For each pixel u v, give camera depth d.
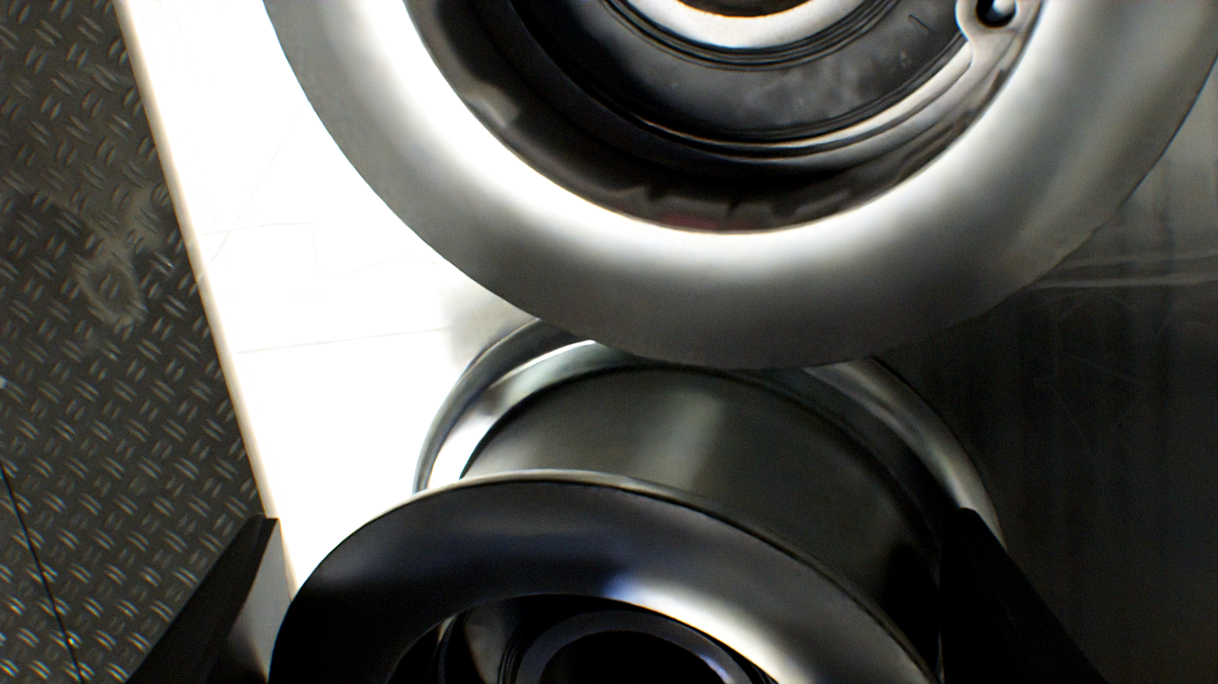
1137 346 0.147
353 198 0.163
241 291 0.173
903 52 0.115
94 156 1.276
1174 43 0.097
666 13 0.117
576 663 0.163
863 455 0.154
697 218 0.114
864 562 0.142
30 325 1.380
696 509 0.124
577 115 0.121
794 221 0.111
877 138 0.115
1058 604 0.163
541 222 0.115
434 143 0.114
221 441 1.383
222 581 0.140
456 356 0.169
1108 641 0.163
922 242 0.108
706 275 0.113
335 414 0.177
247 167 0.165
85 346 1.374
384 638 0.139
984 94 0.106
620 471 0.140
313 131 0.161
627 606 0.146
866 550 0.143
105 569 1.499
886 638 0.124
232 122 0.163
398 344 0.170
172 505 1.436
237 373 0.179
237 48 0.159
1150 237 0.142
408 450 0.177
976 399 0.154
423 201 0.117
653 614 0.145
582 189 0.114
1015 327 0.150
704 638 0.144
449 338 0.168
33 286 1.359
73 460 1.443
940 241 0.107
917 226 0.107
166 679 0.127
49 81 1.254
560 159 0.116
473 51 0.117
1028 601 0.137
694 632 0.144
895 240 0.108
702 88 0.120
